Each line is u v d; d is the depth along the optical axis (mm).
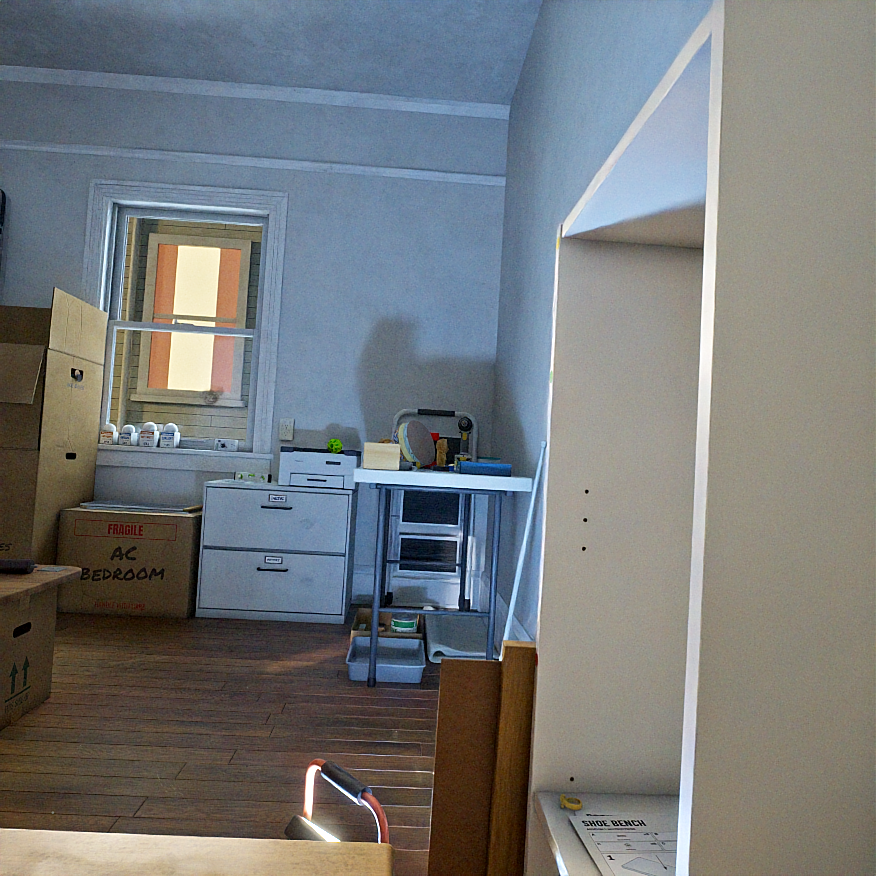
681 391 743
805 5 361
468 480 2175
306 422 3494
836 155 359
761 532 349
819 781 346
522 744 747
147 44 3191
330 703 2041
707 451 350
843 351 355
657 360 743
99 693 2003
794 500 350
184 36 3114
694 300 747
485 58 3160
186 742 1709
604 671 727
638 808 691
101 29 3090
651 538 735
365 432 3509
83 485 3136
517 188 3139
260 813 1395
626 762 724
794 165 357
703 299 366
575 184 1977
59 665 2227
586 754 722
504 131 3608
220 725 1829
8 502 2723
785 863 343
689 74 422
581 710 724
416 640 2589
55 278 3452
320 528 3019
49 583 1812
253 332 3558
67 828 1293
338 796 1485
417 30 2980
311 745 1738
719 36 363
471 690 758
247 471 3452
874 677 349
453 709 759
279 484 3041
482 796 768
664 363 743
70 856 251
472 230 3579
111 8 2934
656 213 655
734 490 349
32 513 2727
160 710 1905
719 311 352
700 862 341
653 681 729
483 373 3553
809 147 358
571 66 2122
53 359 2805
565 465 733
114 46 3220
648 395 741
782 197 356
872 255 358
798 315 354
